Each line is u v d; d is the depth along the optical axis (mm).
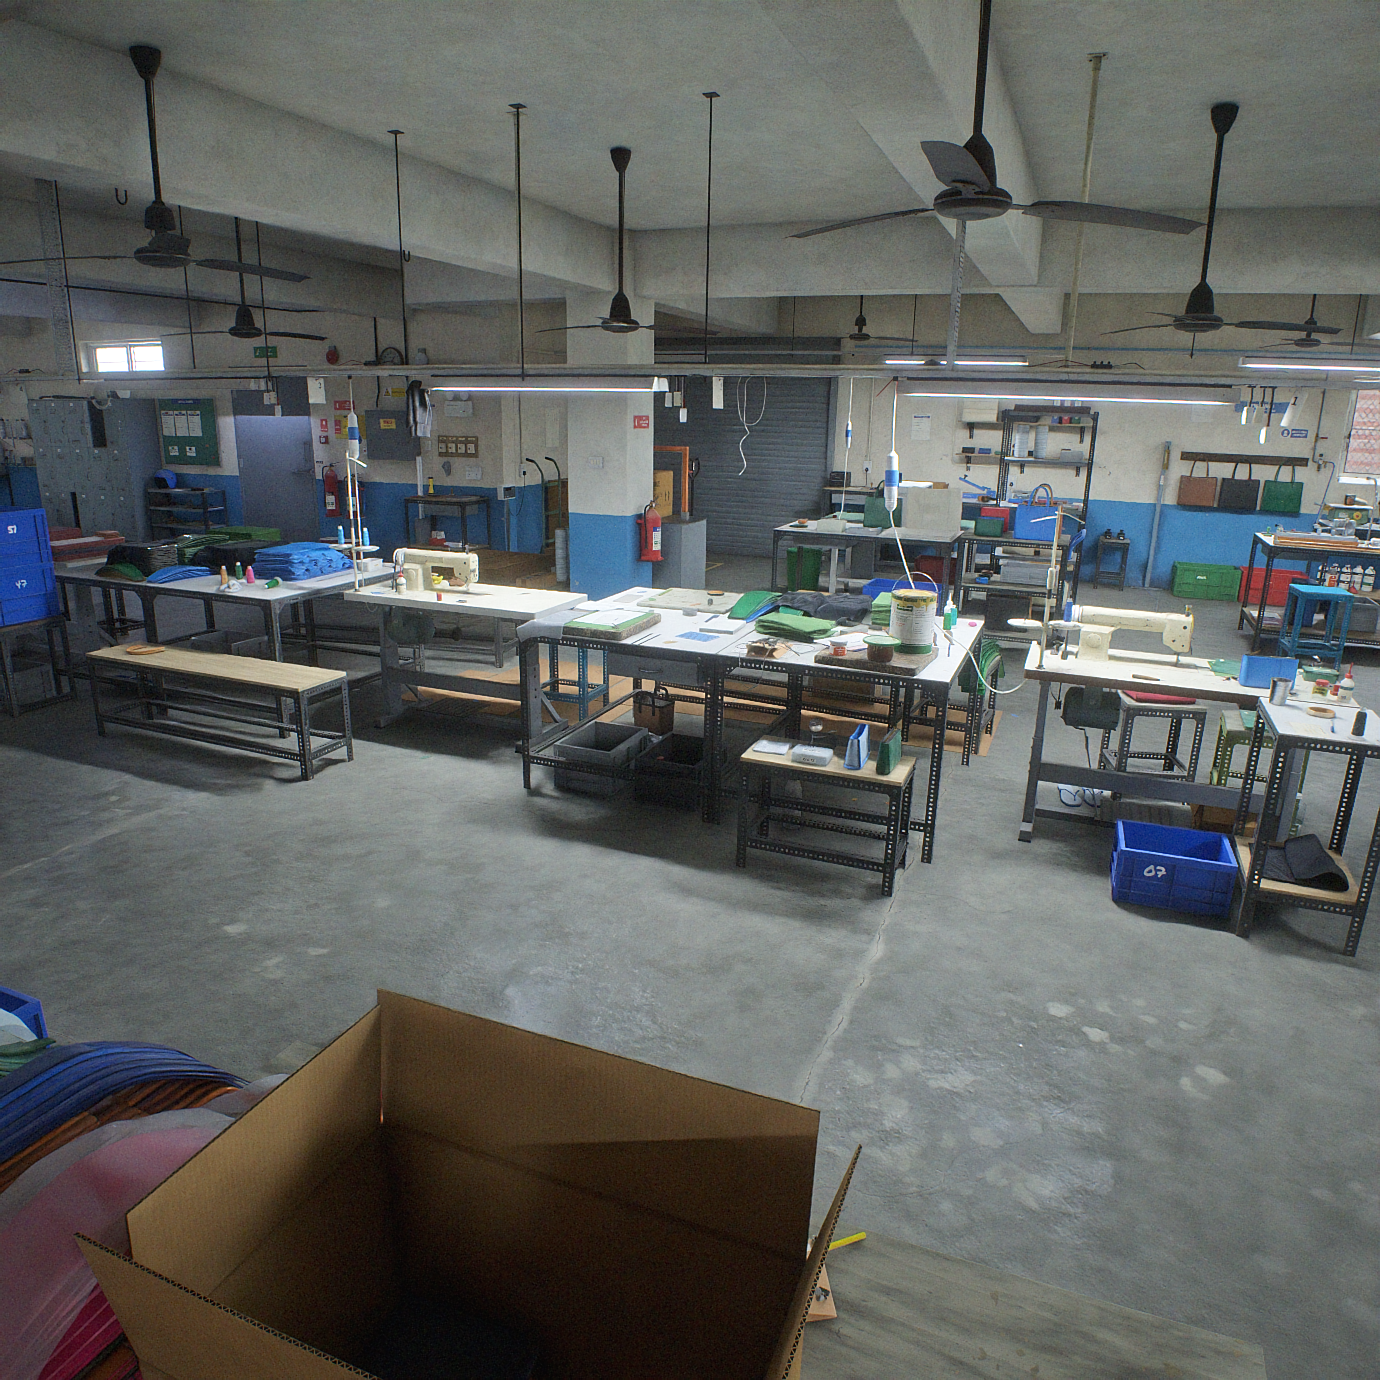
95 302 9749
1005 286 6403
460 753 4959
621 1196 1156
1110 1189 2209
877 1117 2444
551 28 3326
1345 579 9303
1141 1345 1334
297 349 10527
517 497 10230
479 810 4268
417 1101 1249
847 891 3614
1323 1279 1954
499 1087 1192
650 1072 1104
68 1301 909
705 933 3306
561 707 5735
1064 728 5546
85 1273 928
